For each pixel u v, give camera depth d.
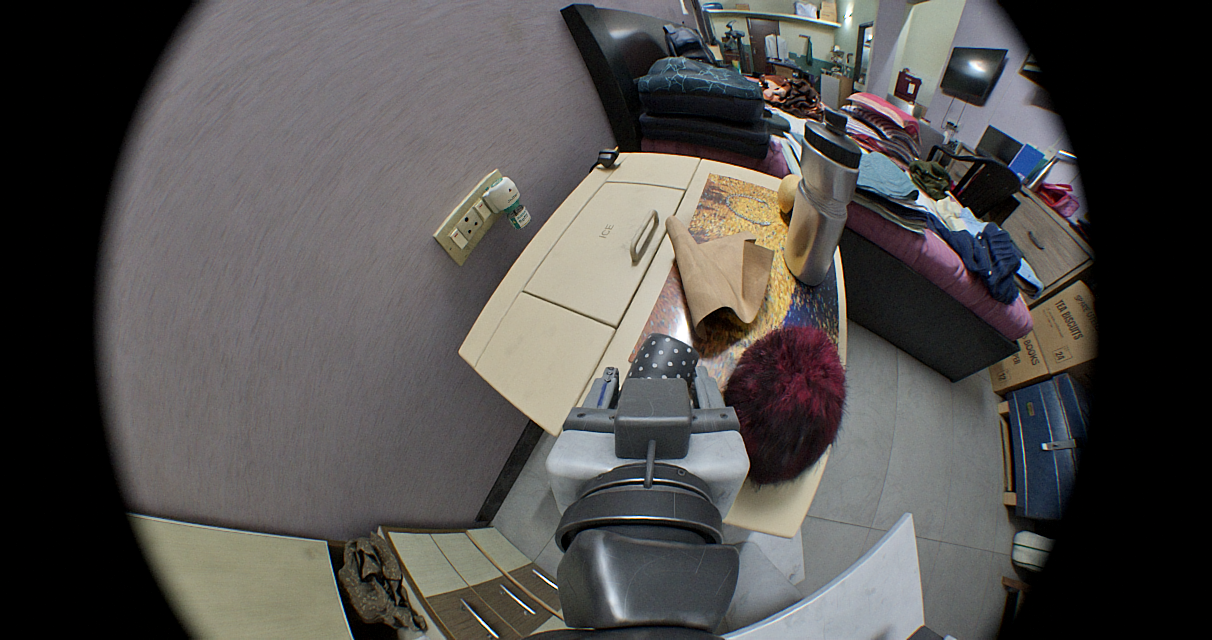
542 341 0.317
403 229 0.310
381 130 0.181
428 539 0.370
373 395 0.313
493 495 0.684
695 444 0.099
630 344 0.276
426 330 0.413
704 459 0.088
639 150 0.688
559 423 0.259
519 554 0.574
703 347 0.243
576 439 0.113
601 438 0.113
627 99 0.529
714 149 0.550
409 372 0.391
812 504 0.369
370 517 0.258
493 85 0.310
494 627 0.190
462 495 0.570
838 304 0.190
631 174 0.443
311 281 0.161
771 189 0.312
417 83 0.181
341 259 0.211
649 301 0.294
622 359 0.271
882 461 0.254
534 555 0.597
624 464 0.095
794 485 0.137
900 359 0.347
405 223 0.309
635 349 0.268
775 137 0.501
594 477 0.091
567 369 0.287
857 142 0.333
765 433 0.114
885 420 0.315
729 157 0.535
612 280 0.328
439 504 0.487
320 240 0.161
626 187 0.425
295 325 0.139
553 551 0.596
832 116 0.067
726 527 0.473
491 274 0.519
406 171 0.267
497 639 0.156
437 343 0.443
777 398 0.123
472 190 0.400
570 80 0.451
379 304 0.306
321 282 0.182
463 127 0.318
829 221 0.138
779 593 0.120
